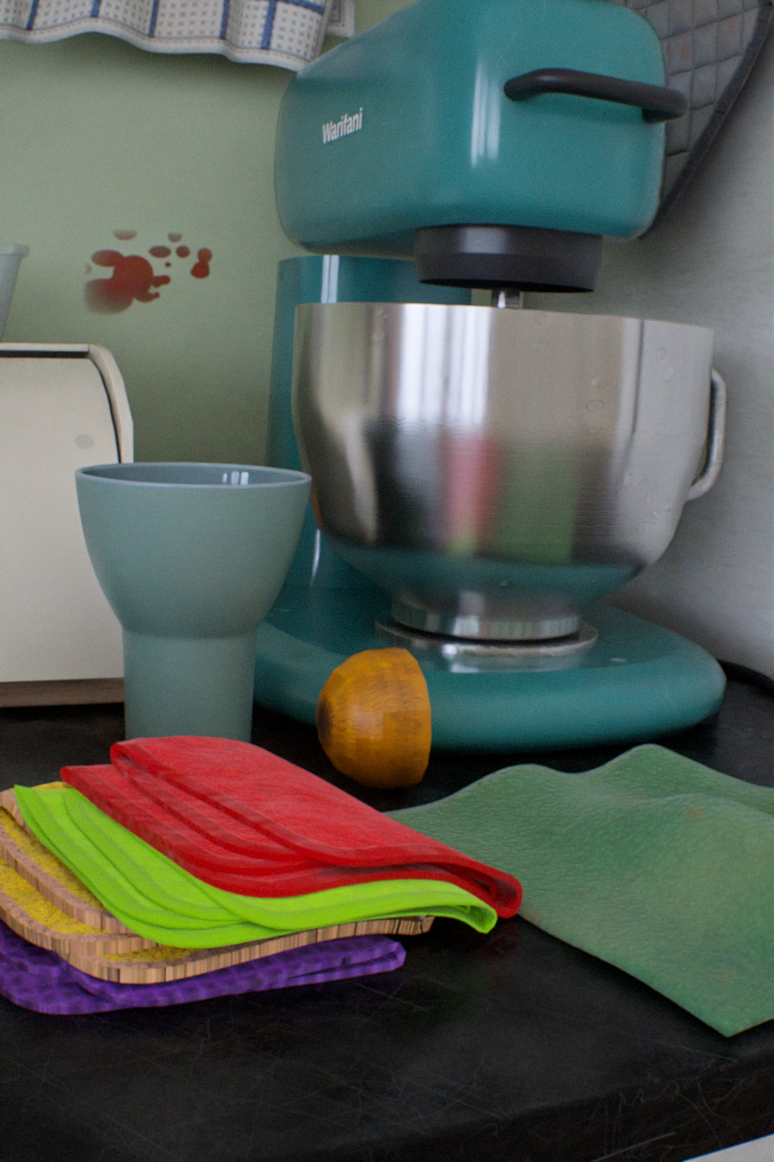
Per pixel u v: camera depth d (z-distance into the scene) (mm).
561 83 493
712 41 682
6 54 776
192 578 466
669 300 781
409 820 461
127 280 837
